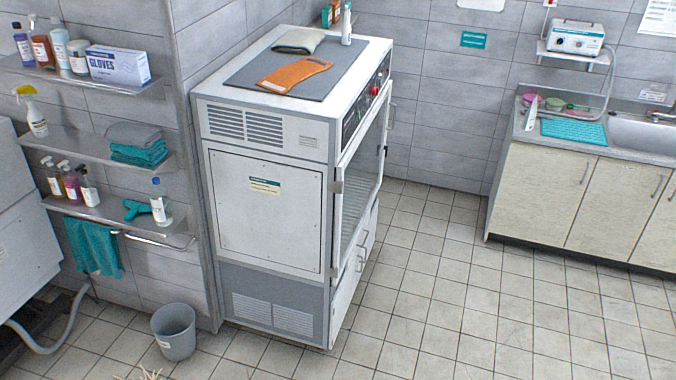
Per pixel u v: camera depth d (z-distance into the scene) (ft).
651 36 10.333
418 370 9.147
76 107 7.517
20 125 8.122
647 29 10.275
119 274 8.821
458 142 12.947
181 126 7.071
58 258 9.201
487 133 12.570
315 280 8.251
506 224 11.508
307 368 9.104
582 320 10.216
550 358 9.453
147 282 9.415
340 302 9.020
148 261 9.049
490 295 10.677
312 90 7.009
